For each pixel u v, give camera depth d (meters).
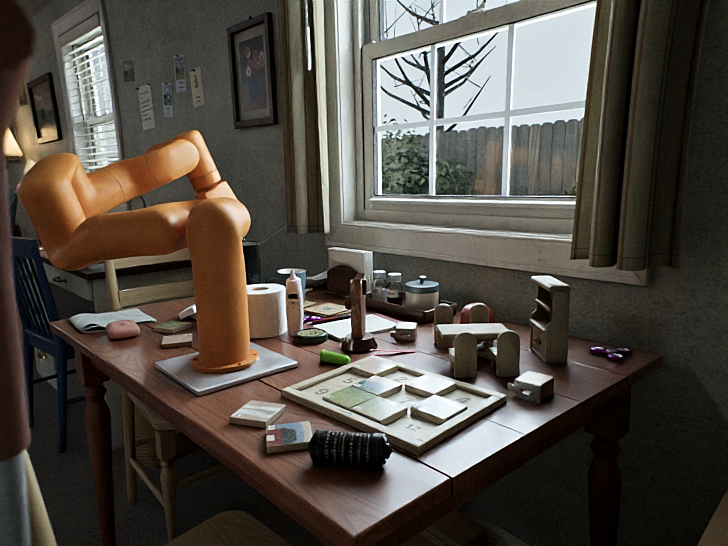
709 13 1.036
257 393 0.935
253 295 1.227
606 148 1.025
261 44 2.077
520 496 1.485
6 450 0.269
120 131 3.274
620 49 0.995
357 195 1.896
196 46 2.463
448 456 0.717
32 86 4.423
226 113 2.357
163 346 1.192
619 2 0.983
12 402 0.269
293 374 1.017
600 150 1.034
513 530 1.520
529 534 1.482
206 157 1.382
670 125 1.035
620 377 0.976
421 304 1.369
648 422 1.207
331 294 1.668
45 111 4.347
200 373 1.008
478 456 0.716
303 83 1.733
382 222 1.800
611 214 1.049
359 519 0.594
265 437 0.780
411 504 0.622
